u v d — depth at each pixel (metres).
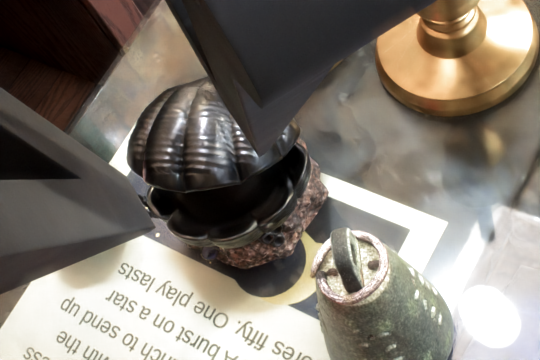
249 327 0.441
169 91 0.405
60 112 1.388
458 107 0.451
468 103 0.449
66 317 0.475
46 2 1.168
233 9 0.060
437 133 0.461
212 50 0.084
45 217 0.103
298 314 0.436
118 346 0.457
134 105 0.530
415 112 0.471
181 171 0.382
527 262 0.472
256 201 0.418
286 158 0.424
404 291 0.347
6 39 1.436
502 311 0.450
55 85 1.418
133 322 0.461
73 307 0.476
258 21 0.060
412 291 0.354
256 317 0.442
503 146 0.447
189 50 0.537
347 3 0.061
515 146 0.445
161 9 0.560
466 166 0.447
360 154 0.469
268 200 0.416
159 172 0.382
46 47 1.356
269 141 0.126
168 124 0.384
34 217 0.101
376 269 0.339
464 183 0.443
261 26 0.060
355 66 0.496
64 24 1.211
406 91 0.461
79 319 0.472
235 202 0.421
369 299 0.336
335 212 0.457
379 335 0.352
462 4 0.420
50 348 0.469
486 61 0.448
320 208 0.450
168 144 0.381
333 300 0.336
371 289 0.328
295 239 0.443
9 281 0.103
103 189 0.126
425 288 0.373
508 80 0.447
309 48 0.063
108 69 1.290
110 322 0.465
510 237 0.468
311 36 0.062
